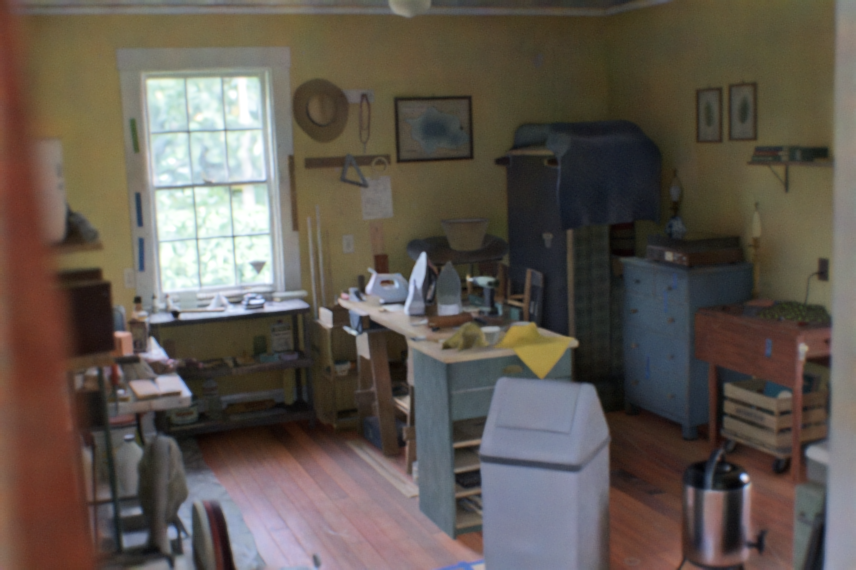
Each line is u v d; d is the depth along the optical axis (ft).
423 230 21.349
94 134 18.728
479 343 13.934
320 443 18.836
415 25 20.737
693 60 19.535
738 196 18.662
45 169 8.821
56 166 8.948
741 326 16.352
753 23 17.822
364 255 20.942
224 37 19.374
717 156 19.128
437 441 14.270
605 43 22.382
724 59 18.664
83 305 9.216
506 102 21.685
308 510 15.417
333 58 20.200
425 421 14.654
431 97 20.988
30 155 2.133
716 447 17.631
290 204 20.084
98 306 9.312
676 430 18.732
